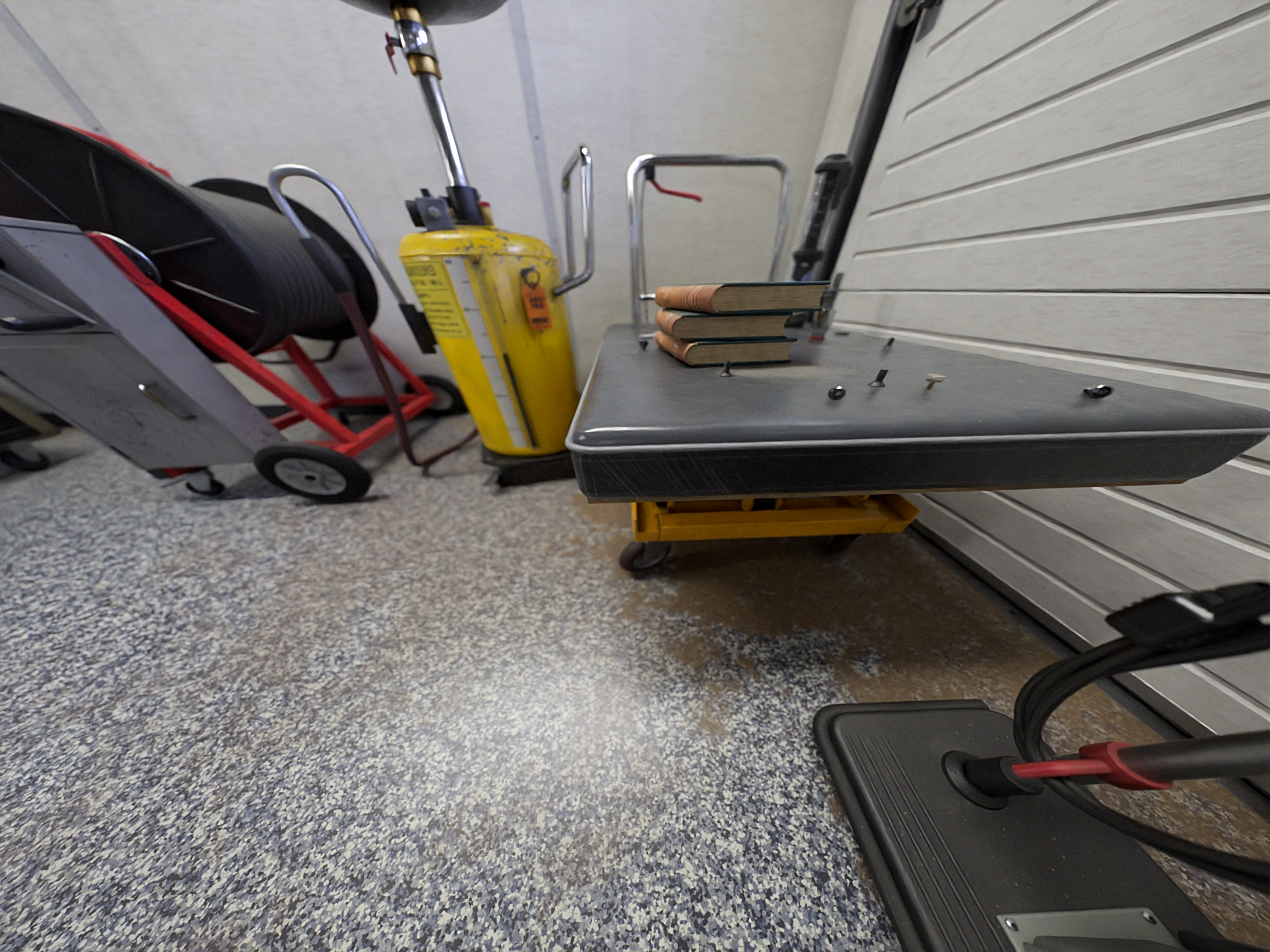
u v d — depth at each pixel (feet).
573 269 2.956
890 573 2.349
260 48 2.904
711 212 3.996
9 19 2.698
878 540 2.655
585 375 5.333
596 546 2.630
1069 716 1.561
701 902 1.100
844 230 3.169
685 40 3.077
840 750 1.329
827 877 1.144
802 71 3.273
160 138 3.213
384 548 2.637
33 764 1.445
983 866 1.047
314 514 3.053
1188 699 1.460
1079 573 1.771
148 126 3.154
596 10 2.919
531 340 2.557
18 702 1.666
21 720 1.596
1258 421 0.884
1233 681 1.345
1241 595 0.585
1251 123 1.194
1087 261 1.626
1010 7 1.814
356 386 5.127
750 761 1.426
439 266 2.132
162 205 2.188
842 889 1.121
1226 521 1.324
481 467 3.829
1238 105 1.214
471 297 2.254
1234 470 1.296
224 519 3.001
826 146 3.542
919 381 1.161
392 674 1.768
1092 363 1.645
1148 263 1.448
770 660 1.811
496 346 2.501
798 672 1.753
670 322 1.322
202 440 2.770
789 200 2.886
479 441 4.491
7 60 2.836
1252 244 1.215
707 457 0.868
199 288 2.521
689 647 1.882
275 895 1.123
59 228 1.963
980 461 0.923
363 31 2.890
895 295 2.698
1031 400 0.966
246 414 2.866
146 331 2.291
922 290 2.483
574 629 1.990
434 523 2.914
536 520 2.936
